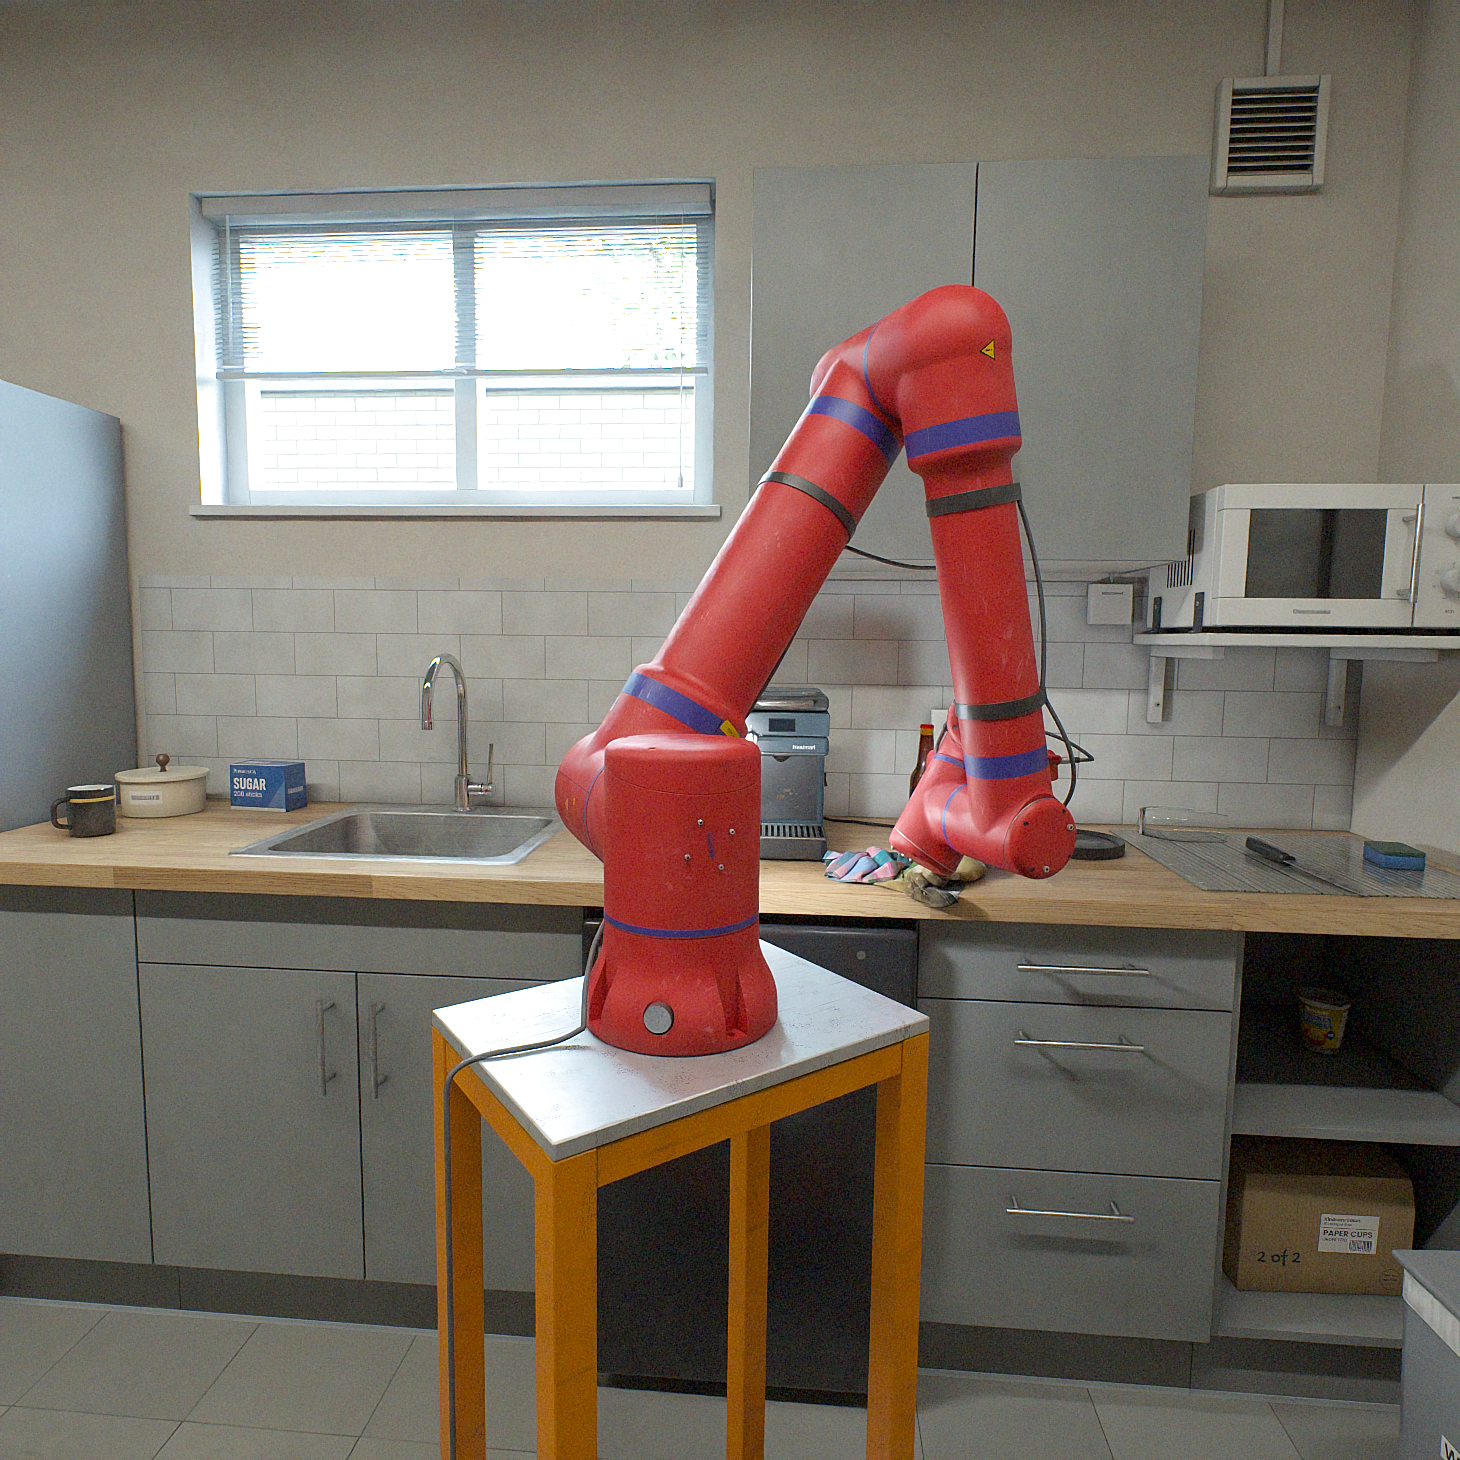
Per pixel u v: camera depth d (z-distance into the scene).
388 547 2.092
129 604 2.143
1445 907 1.403
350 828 2.000
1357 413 1.892
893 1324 0.949
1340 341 1.882
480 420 2.168
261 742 2.155
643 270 2.027
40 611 1.894
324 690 2.130
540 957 1.544
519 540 2.065
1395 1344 1.505
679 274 2.029
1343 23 1.825
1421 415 1.766
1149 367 1.616
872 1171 1.490
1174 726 1.976
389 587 2.093
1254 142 1.854
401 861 1.602
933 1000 1.494
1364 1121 1.516
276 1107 1.613
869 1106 1.479
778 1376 1.538
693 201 1.984
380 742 2.131
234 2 2.004
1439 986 1.623
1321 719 1.949
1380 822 1.865
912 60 1.899
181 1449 1.459
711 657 1.037
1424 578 1.561
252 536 2.117
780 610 1.060
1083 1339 1.596
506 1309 1.684
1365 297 1.870
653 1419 1.526
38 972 1.626
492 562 2.075
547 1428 0.731
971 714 1.065
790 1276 1.519
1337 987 1.931
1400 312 1.836
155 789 1.938
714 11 1.922
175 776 1.950
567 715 2.087
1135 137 1.877
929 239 1.626
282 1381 1.594
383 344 2.109
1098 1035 1.477
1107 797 2.002
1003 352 0.978
